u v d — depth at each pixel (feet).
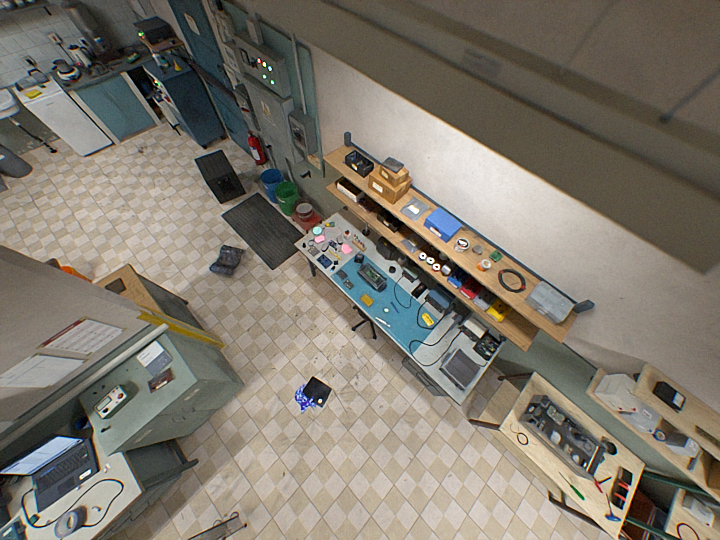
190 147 13.722
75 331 4.535
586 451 6.269
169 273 10.446
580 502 6.027
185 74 10.997
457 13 3.398
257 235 11.376
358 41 2.076
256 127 9.366
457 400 6.369
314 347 9.345
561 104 1.534
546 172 1.605
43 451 5.241
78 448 5.632
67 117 11.732
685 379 4.345
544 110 1.606
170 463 6.996
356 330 9.671
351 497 7.498
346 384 8.833
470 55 1.706
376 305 7.388
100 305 4.570
